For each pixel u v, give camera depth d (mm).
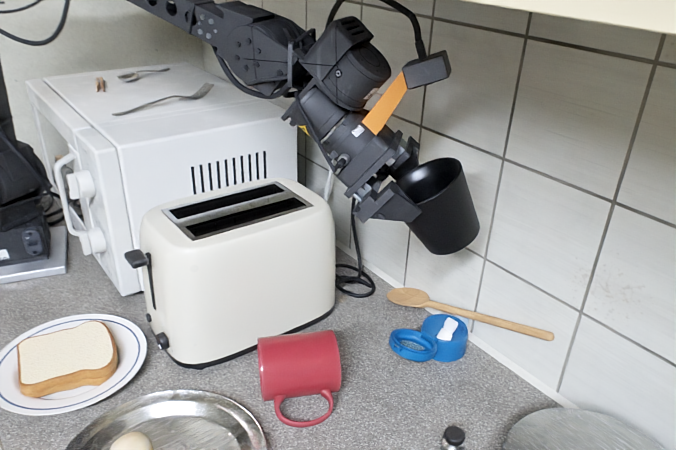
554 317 718
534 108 660
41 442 656
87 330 779
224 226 770
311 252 792
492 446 675
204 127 864
